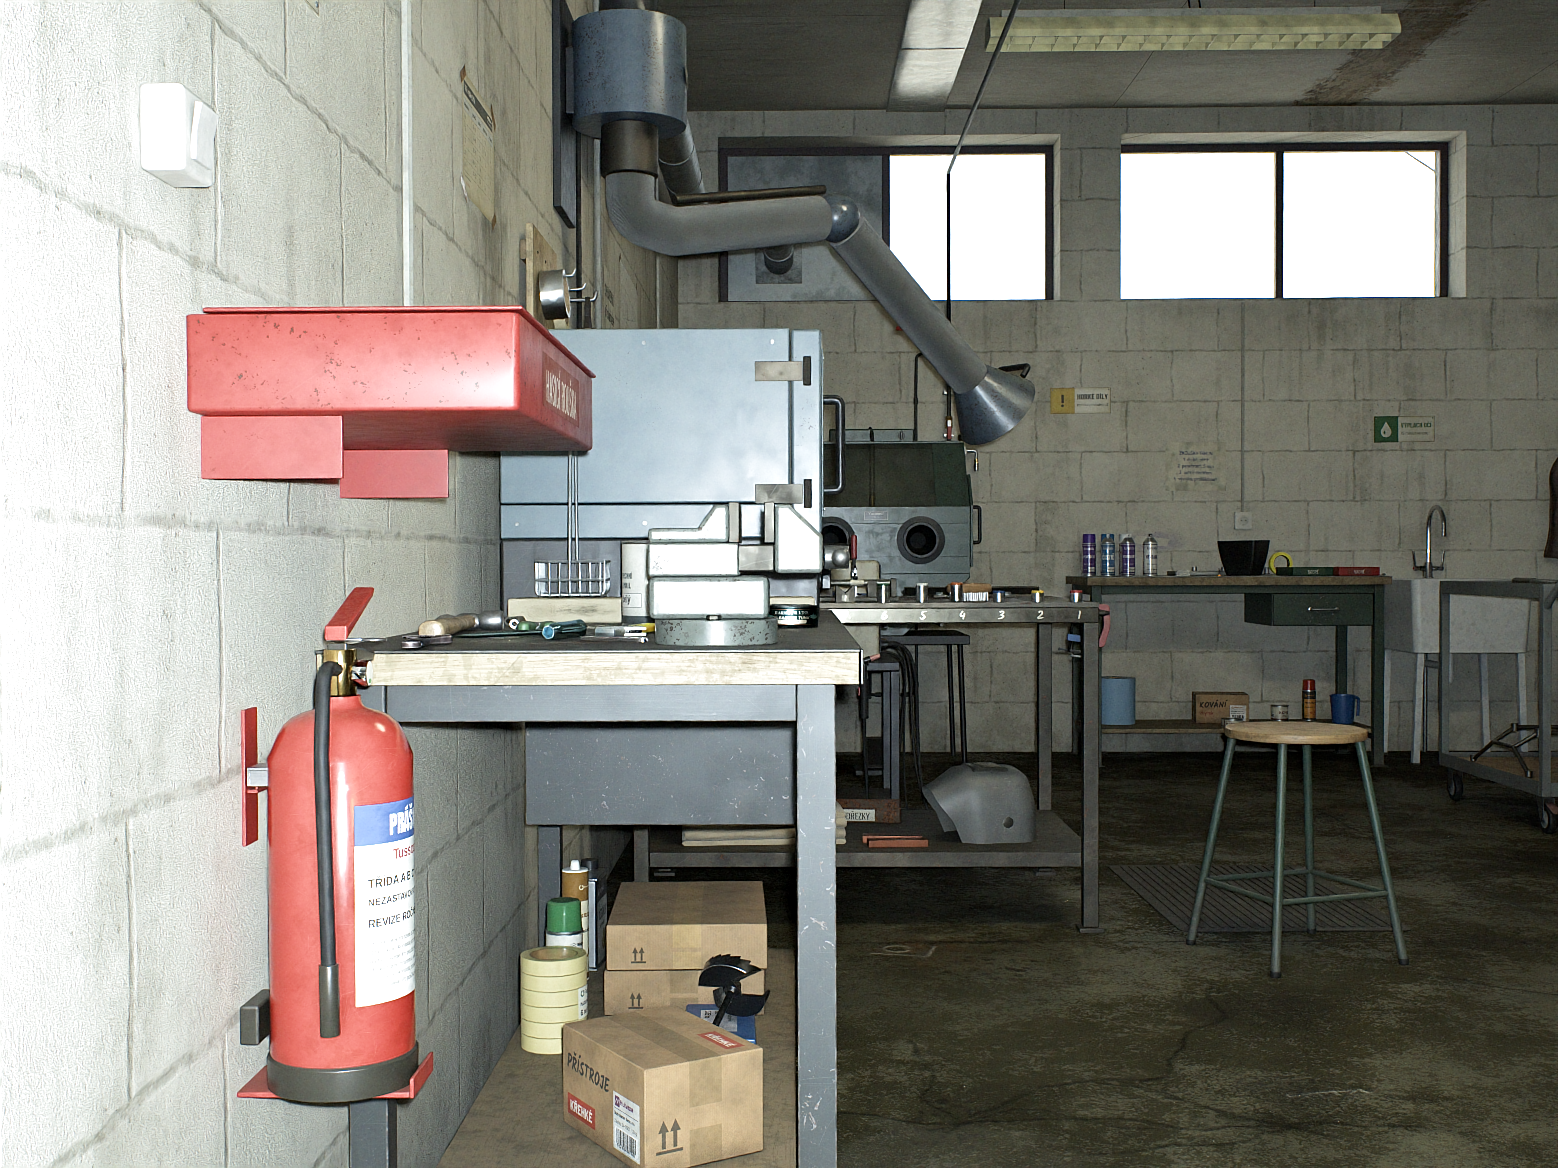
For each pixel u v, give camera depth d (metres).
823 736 1.870
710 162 8.105
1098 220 8.080
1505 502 8.074
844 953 3.978
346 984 1.615
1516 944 4.044
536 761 2.817
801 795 1.871
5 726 1.165
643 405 2.797
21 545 1.190
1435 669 8.096
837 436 3.235
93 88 1.316
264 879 1.734
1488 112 8.039
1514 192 8.044
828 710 1.869
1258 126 8.058
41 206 1.224
